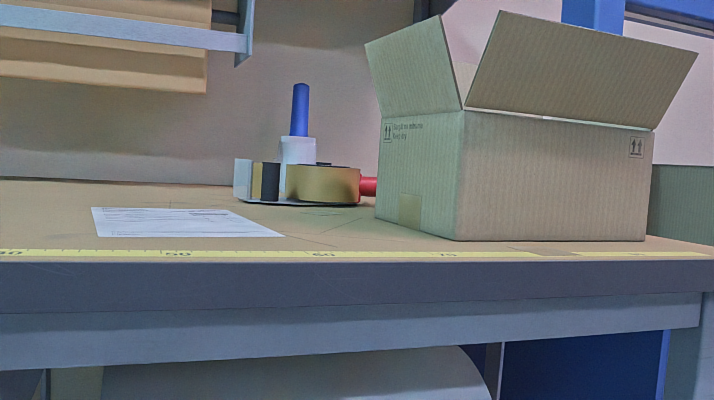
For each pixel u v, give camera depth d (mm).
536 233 558
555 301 505
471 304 474
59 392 1072
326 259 390
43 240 386
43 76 822
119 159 1078
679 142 1588
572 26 499
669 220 1188
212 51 1122
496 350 896
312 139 1045
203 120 1127
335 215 691
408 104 604
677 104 1574
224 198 831
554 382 991
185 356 394
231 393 682
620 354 856
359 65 1233
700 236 1117
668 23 1127
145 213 580
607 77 546
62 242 384
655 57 550
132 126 1082
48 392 681
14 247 354
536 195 554
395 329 451
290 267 377
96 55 845
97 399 1098
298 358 768
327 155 1224
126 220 517
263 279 371
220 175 1148
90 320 371
